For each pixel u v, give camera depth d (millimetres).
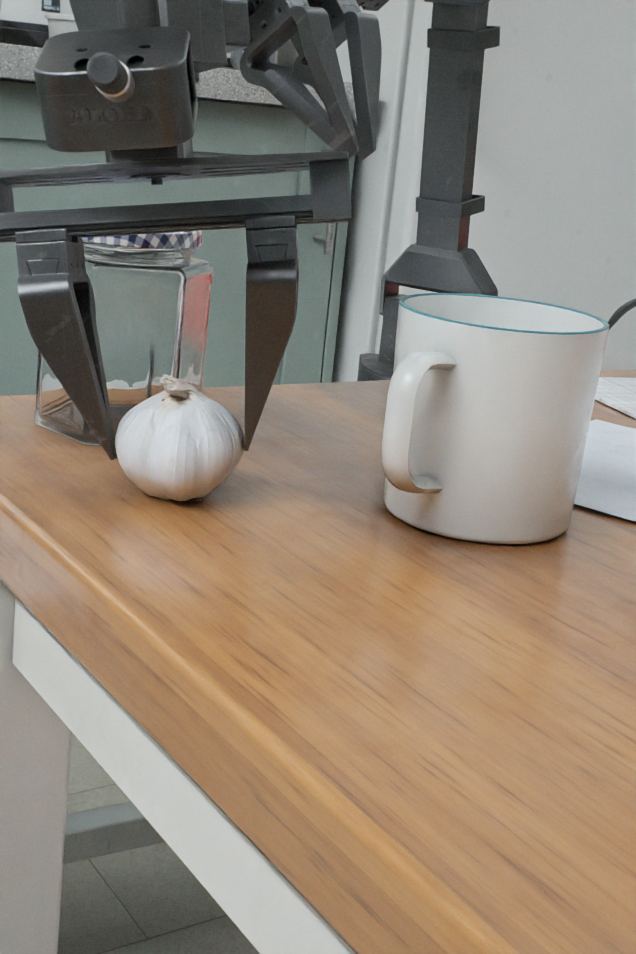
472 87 1080
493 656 415
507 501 511
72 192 1787
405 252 1146
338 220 530
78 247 530
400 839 309
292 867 341
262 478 574
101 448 594
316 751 345
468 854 306
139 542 482
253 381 519
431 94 1097
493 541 516
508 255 2077
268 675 386
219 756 371
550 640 433
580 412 515
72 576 454
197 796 474
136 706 416
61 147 417
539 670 409
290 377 2052
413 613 443
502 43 1956
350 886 318
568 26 2013
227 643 404
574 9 2010
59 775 665
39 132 1733
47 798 665
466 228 1130
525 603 462
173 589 442
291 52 2189
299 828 337
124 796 1709
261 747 351
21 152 1735
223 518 517
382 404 733
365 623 430
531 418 502
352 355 2097
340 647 410
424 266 1140
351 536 512
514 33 1963
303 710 367
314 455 618
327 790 328
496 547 517
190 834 481
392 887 303
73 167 486
